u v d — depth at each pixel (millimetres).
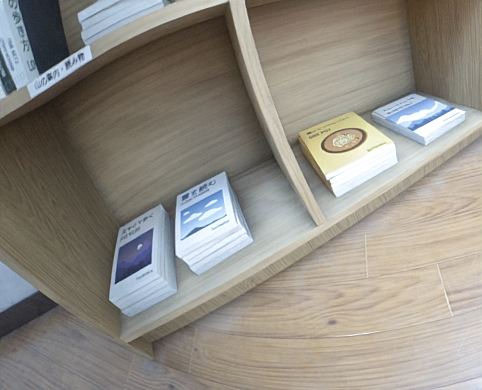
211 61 411
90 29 97
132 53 264
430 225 484
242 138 503
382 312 325
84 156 180
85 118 182
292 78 567
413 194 565
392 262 410
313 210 369
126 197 276
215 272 271
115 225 232
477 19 606
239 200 426
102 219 192
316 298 337
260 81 268
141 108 302
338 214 409
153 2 165
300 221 389
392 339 286
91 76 186
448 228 475
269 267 358
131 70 269
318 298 338
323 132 551
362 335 288
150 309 157
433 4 680
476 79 686
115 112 249
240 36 235
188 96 387
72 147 150
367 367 244
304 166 532
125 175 276
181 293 214
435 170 638
